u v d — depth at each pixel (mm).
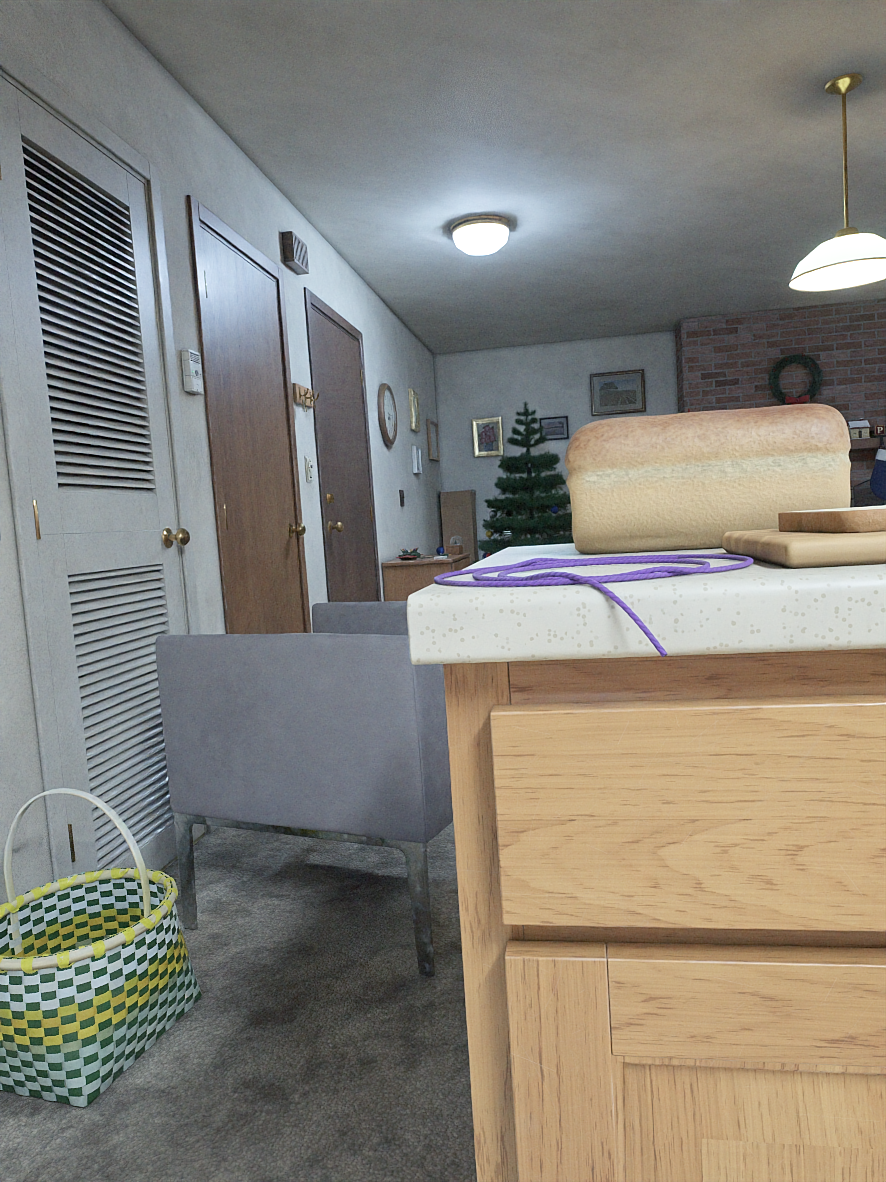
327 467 4101
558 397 7214
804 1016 431
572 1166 460
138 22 2373
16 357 1830
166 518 2483
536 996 454
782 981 432
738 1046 439
